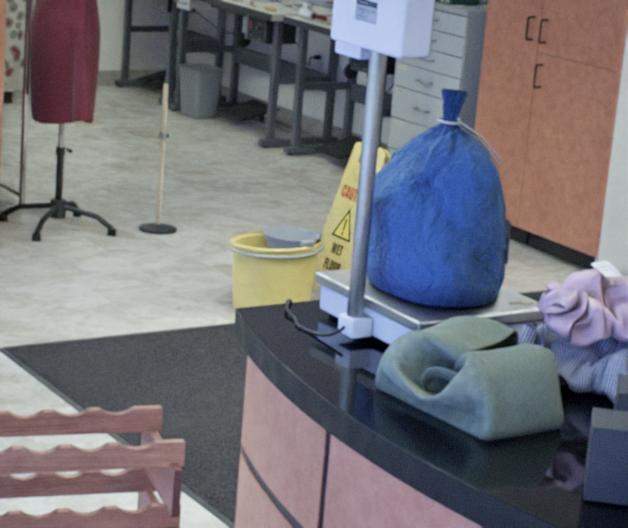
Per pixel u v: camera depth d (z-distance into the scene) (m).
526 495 2.674
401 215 3.284
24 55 7.670
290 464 3.258
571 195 7.631
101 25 11.221
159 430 3.038
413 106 8.621
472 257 3.293
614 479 2.648
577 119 7.560
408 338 3.026
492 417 2.875
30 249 7.271
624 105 7.388
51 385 5.664
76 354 5.996
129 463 2.860
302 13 9.363
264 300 6.604
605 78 7.390
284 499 3.292
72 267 7.055
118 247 7.414
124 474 3.041
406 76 8.651
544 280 7.443
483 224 3.293
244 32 10.820
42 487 3.001
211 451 5.219
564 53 7.598
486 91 8.075
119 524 2.885
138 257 7.283
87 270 7.029
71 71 7.300
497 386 2.889
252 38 9.724
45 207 7.627
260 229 7.915
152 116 10.389
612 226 7.541
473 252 3.304
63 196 8.233
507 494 2.671
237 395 5.720
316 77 9.797
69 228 7.660
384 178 3.374
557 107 7.664
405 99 8.673
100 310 6.514
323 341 3.349
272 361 3.250
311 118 10.237
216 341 6.261
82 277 6.925
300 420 3.205
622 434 2.630
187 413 5.519
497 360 2.925
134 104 10.728
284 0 10.135
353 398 3.044
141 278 6.979
